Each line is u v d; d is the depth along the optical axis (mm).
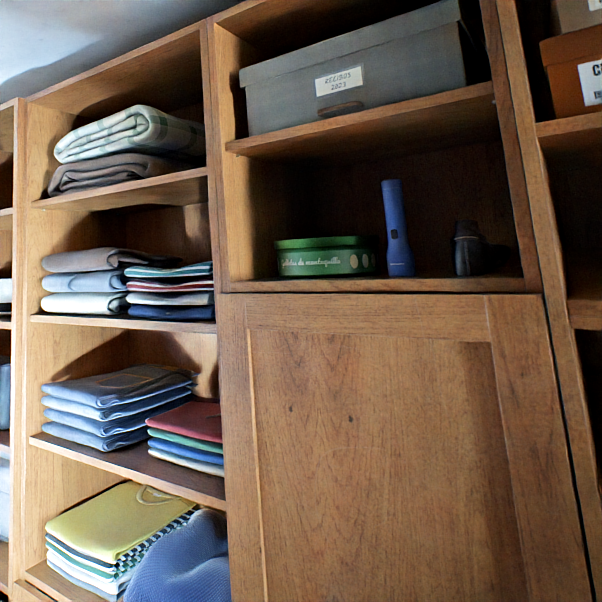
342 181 1154
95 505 1290
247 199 975
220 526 1171
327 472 728
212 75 961
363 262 850
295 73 890
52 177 1343
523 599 569
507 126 636
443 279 666
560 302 568
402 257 771
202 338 1368
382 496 677
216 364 1330
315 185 1197
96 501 1310
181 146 1222
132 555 1107
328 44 847
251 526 790
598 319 552
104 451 1099
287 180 1124
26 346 1271
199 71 1217
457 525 617
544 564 554
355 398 713
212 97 955
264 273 986
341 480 714
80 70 1591
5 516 1306
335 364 737
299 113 877
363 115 770
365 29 807
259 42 1070
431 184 1030
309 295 766
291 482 762
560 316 567
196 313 969
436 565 628
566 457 551
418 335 661
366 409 702
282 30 1019
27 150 1359
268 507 783
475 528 605
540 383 572
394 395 680
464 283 649
